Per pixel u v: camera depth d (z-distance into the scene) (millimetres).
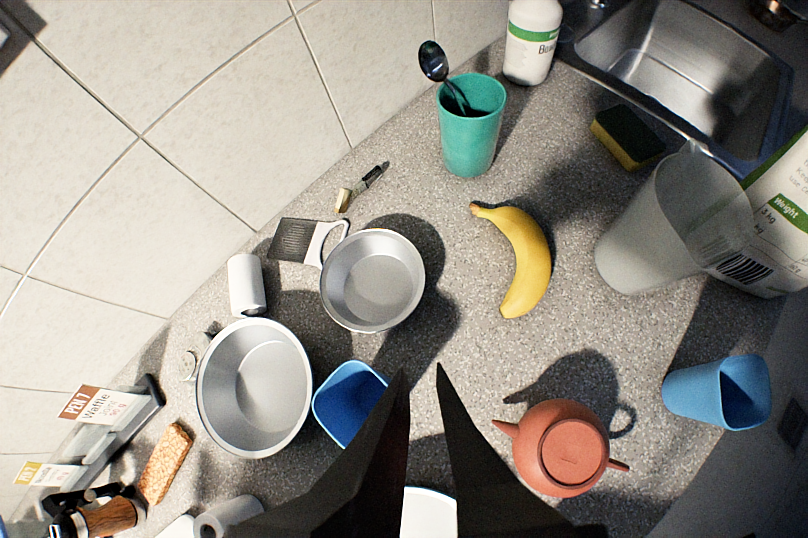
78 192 233
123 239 300
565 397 294
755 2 406
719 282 293
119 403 338
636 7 530
